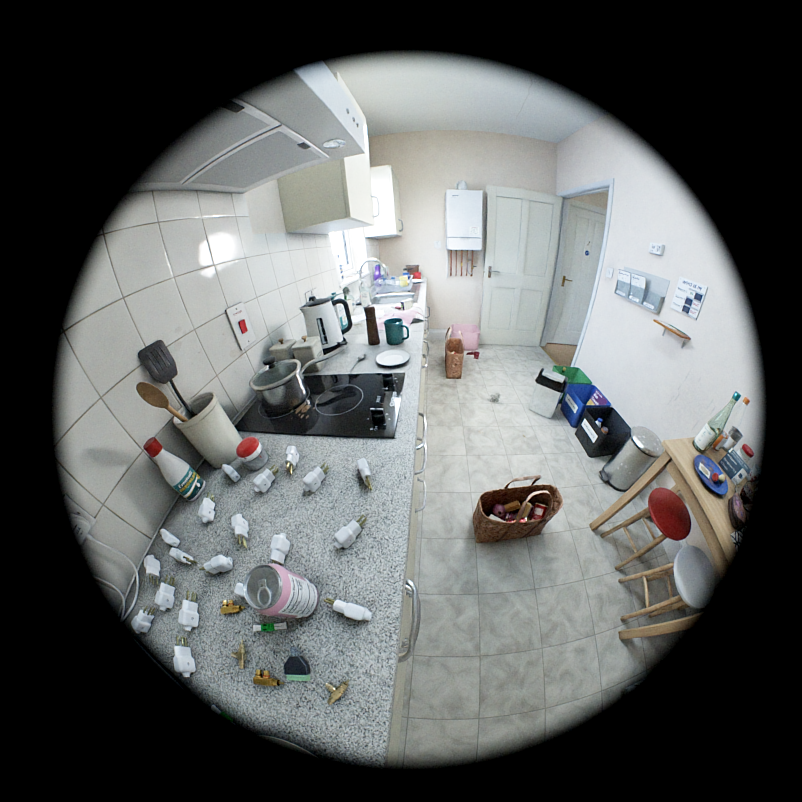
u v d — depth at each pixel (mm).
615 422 1413
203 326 464
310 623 230
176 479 335
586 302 2531
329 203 685
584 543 966
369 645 211
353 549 324
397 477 432
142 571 223
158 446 302
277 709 120
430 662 650
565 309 2667
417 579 969
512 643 667
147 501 296
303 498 400
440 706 484
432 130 1432
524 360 2618
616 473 1146
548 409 1743
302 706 132
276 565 214
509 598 838
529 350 2840
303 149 314
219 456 441
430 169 1762
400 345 914
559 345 2975
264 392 549
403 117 1177
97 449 194
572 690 411
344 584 279
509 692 489
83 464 159
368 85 681
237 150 222
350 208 707
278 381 550
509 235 2055
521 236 2027
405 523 357
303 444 514
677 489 743
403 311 1169
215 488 411
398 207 1937
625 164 682
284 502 392
